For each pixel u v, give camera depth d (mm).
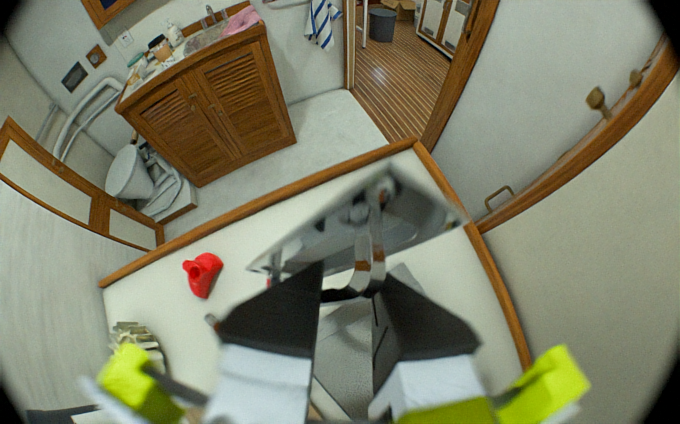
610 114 70
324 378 219
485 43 442
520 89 419
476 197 831
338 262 150
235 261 298
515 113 479
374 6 2587
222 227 318
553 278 160
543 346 174
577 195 114
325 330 244
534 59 320
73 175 534
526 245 199
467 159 798
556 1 145
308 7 966
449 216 83
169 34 661
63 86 424
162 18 609
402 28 2199
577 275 123
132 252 434
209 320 250
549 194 149
